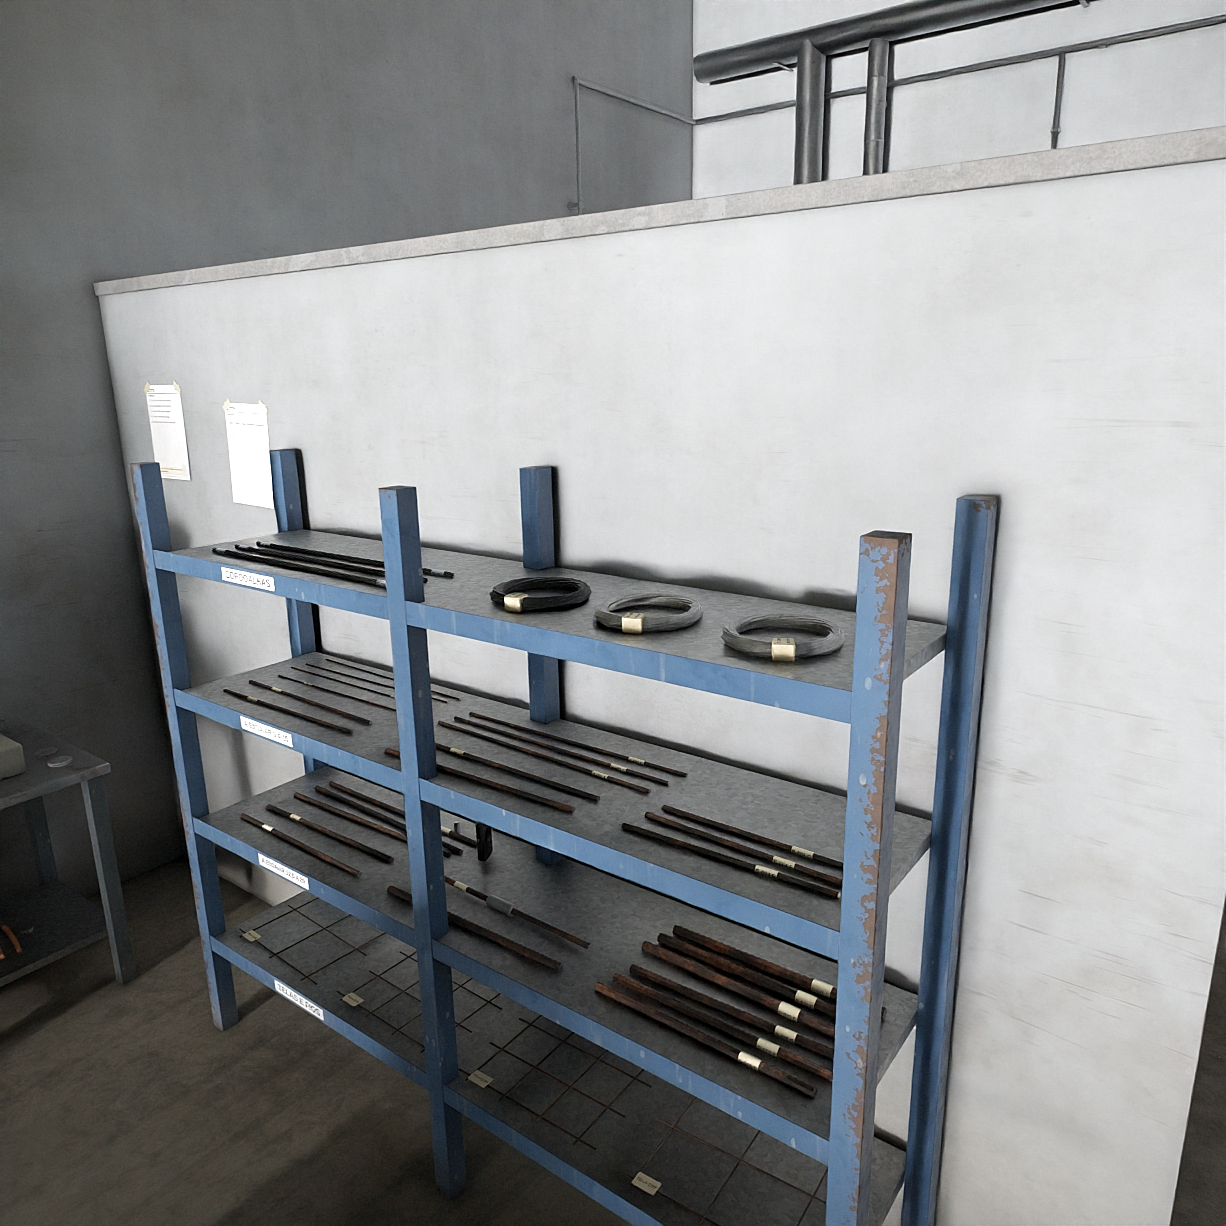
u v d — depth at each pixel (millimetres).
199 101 3235
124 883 3399
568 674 2141
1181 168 1252
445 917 1936
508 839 2331
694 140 5597
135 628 3314
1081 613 1448
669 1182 1768
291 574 2024
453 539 2278
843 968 1313
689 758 1918
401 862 2231
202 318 2726
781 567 1748
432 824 1867
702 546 1844
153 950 3002
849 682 1284
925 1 4508
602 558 2006
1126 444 1361
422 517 2329
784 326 1641
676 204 1704
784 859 1501
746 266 1660
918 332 1505
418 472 2302
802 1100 1492
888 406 1560
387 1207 2068
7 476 2922
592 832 1622
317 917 2643
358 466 2438
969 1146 1771
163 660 2359
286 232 3566
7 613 2977
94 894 3330
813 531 1692
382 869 2202
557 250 1903
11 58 2776
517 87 4412
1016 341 1420
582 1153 1836
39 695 3088
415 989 2329
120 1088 2426
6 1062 2525
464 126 4189
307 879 2163
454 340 2132
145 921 3161
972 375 1469
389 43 3815
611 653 1450
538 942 1913
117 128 3036
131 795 3388
